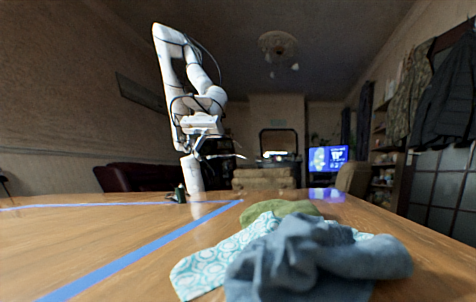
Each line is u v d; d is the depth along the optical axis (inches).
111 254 9.93
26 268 8.59
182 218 17.51
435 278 7.24
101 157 74.93
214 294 6.52
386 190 110.77
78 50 68.32
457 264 8.26
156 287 6.98
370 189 114.78
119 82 83.58
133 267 8.51
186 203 26.06
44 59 58.70
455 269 7.86
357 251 5.58
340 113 185.84
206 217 17.68
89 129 71.13
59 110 62.08
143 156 96.62
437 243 10.62
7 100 50.71
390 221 15.26
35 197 36.39
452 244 10.44
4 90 50.24
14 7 52.62
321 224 8.16
